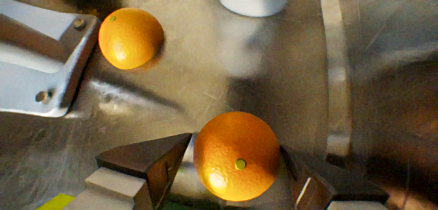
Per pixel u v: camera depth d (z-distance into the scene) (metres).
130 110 0.120
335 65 0.120
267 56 0.129
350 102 0.103
